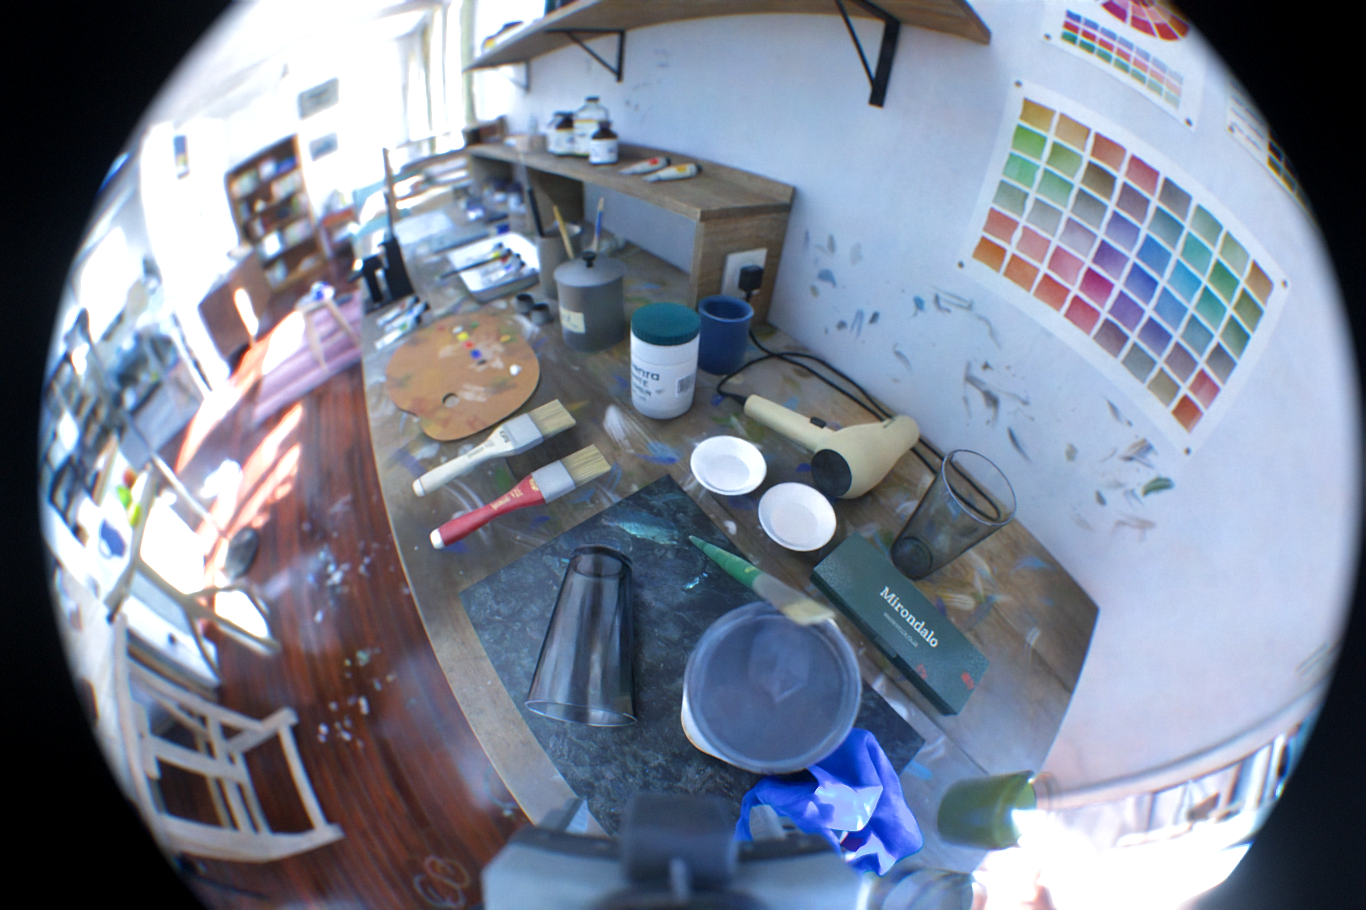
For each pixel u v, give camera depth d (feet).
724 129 1.944
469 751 2.951
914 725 1.057
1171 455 0.909
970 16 0.538
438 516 1.372
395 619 3.634
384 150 3.047
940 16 0.629
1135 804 2.071
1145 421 0.987
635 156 2.482
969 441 1.806
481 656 1.086
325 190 8.604
